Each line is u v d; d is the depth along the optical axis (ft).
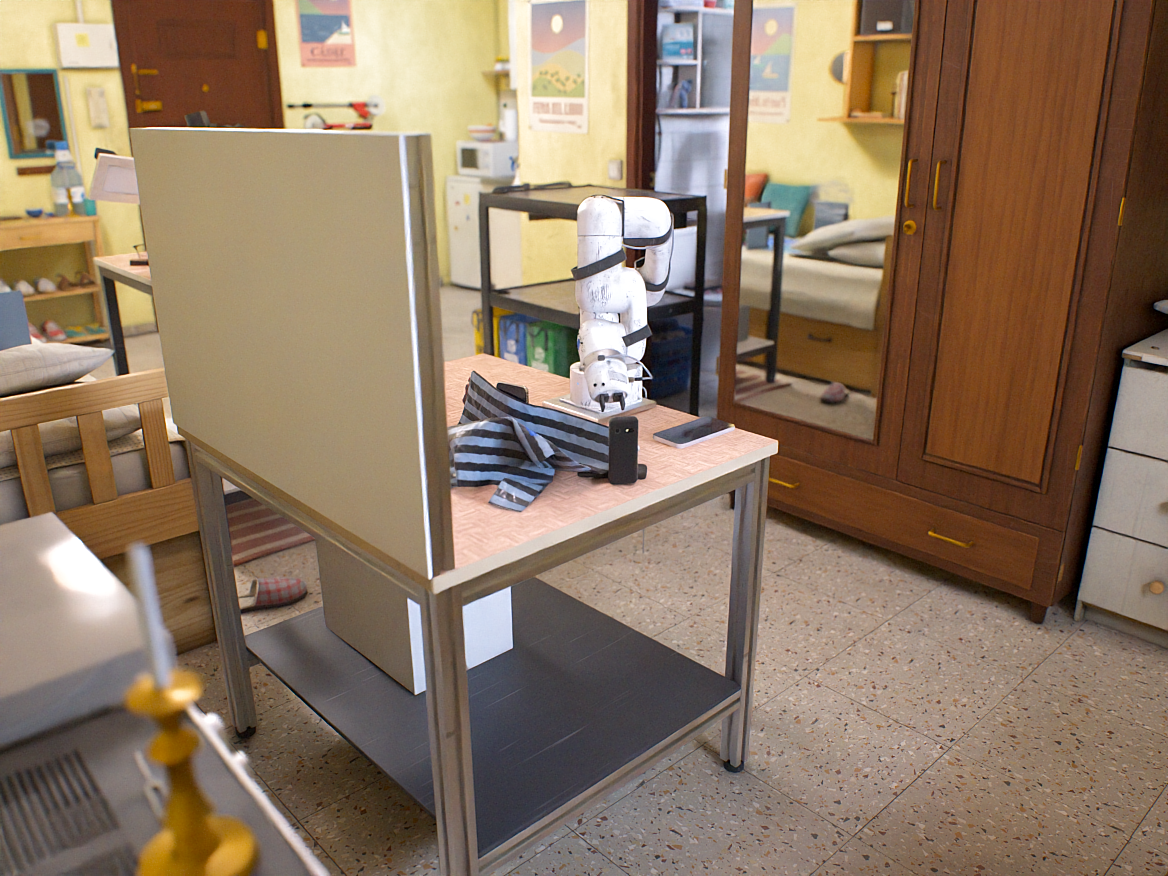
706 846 6.054
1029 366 7.932
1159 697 7.502
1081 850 5.953
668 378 15.453
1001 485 8.382
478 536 4.655
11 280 17.700
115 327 11.128
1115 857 5.886
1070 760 6.796
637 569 9.693
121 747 2.729
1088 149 7.177
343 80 21.277
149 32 18.260
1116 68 6.902
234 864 2.248
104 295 10.999
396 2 21.663
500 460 5.289
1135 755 6.830
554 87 14.211
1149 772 6.647
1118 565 8.193
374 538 4.524
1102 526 8.223
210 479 6.435
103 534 7.355
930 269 8.407
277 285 4.650
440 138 23.391
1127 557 8.119
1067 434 7.836
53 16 17.049
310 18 20.383
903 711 7.393
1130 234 7.399
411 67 22.353
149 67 18.429
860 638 8.421
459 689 4.579
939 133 8.045
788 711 7.413
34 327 17.693
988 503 8.516
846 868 5.858
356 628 6.765
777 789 6.562
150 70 18.426
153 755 2.127
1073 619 8.683
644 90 12.980
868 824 6.223
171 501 7.674
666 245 5.822
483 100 23.963
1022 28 7.318
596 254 5.408
